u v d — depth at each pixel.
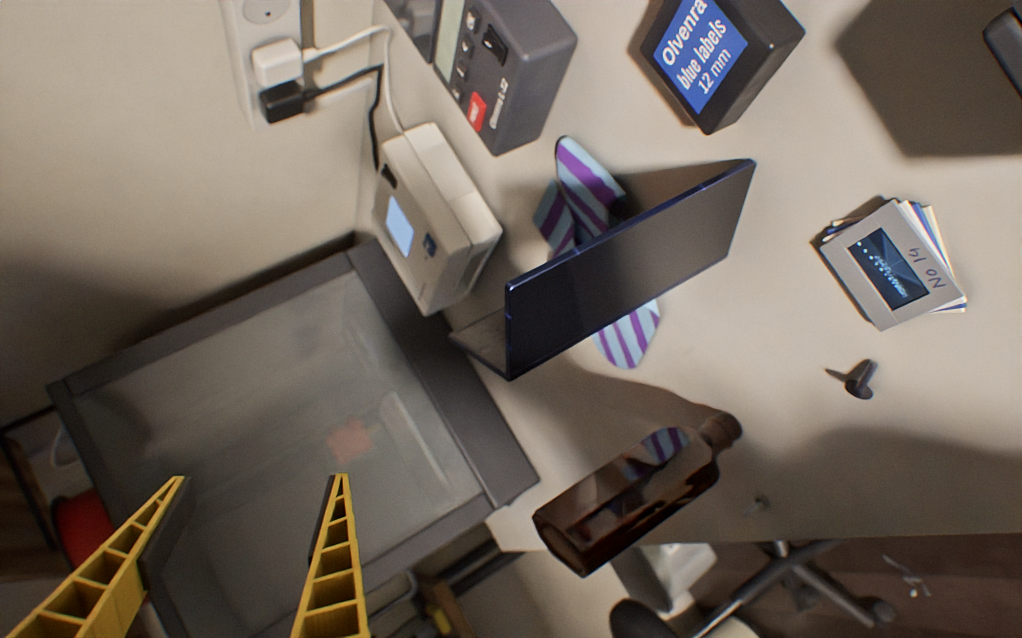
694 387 0.521
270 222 0.998
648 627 1.553
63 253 0.793
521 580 2.544
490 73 0.473
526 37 0.437
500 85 0.469
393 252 0.799
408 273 0.786
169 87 0.651
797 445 0.449
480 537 2.556
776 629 2.214
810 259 0.370
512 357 0.354
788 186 0.361
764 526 0.525
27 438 1.224
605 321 0.387
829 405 0.408
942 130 0.282
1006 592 1.378
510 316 0.329
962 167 0.282
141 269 0.919
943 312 0.316
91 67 0.582
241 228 0.967
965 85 0.267
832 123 0.322
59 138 0.634
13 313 0.848
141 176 0.746
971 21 0.256
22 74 0.553
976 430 0.332
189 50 0.623
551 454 0.854
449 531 0.879
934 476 0.366
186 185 0.805
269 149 0.832
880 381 0.368
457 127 0.662
